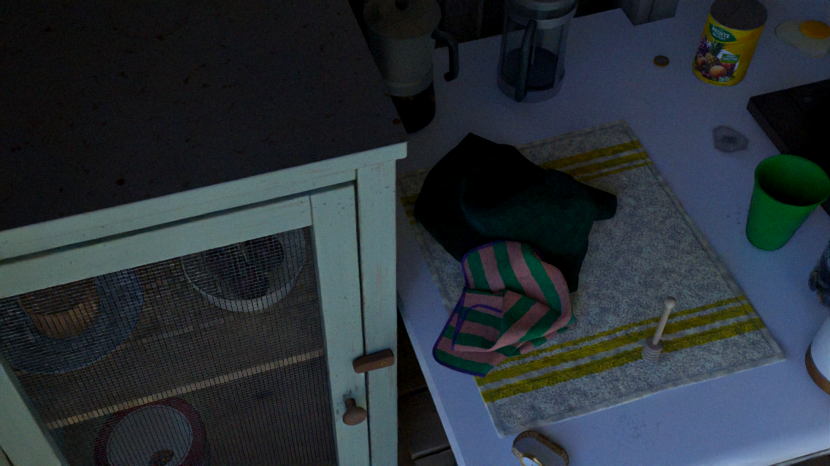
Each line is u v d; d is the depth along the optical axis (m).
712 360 1.120
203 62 0.931
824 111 1.309
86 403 1.166
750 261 1.215
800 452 1.073
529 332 1.111
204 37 0.954
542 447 1.056
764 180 1.201
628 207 1.266
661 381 1.103
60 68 0.924
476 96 1.406
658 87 1.415
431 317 1.163
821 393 1.099
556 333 1.134
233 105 0.894
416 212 1.246
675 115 1.379
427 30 1.231
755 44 1.368
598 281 1.191
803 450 1.072
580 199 1.185
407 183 1.293
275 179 0.853
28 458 1.110
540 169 1.303
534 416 1.074
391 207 0.971
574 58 1.456
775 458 1.066
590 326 1.149
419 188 1.288
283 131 0.873
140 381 1.086
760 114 1.354
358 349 1.153
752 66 1.441
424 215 1.238
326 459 1.478
